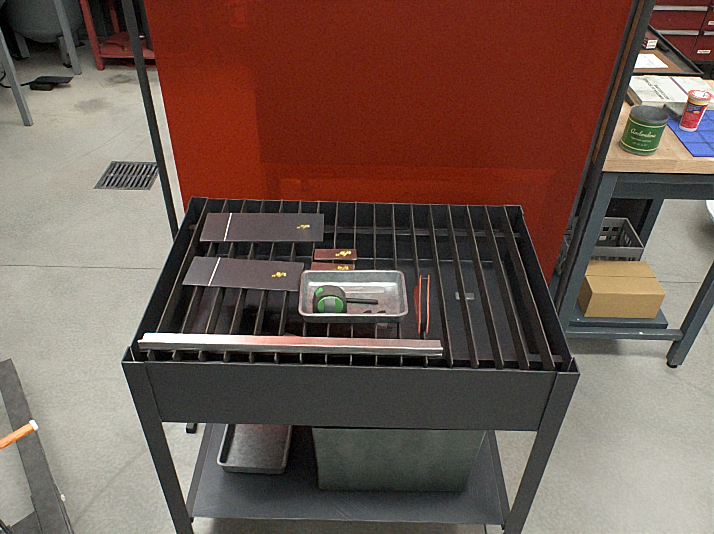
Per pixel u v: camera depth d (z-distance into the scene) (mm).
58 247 2836
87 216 3036
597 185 1847
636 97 2072
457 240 1625
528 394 1239
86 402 2151
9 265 2732
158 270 2722
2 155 3486
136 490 1894
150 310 1334
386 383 1224
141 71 1505
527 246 1559
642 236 2595
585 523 1842
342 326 1545
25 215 3031
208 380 1225
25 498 1868
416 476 1656
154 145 1632
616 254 2369
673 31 4258
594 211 1885
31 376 2237
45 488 1734
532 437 2075
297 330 1530
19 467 1949
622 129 1900
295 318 1564
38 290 2602
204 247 1749
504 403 1258
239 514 1646
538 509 1873
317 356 1273
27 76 4366
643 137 1735
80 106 4005
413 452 1578
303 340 1228
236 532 1796
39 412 2114
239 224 1537
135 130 3763
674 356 2289
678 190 1886
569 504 1888
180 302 1533
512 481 1945
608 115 1719
